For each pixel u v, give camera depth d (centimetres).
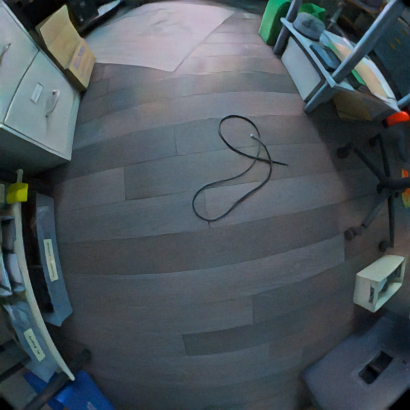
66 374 24.3
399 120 43.0
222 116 56.1
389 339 20.3
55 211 52.4
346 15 62.6
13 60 14.9
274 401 38.9
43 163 47.8
